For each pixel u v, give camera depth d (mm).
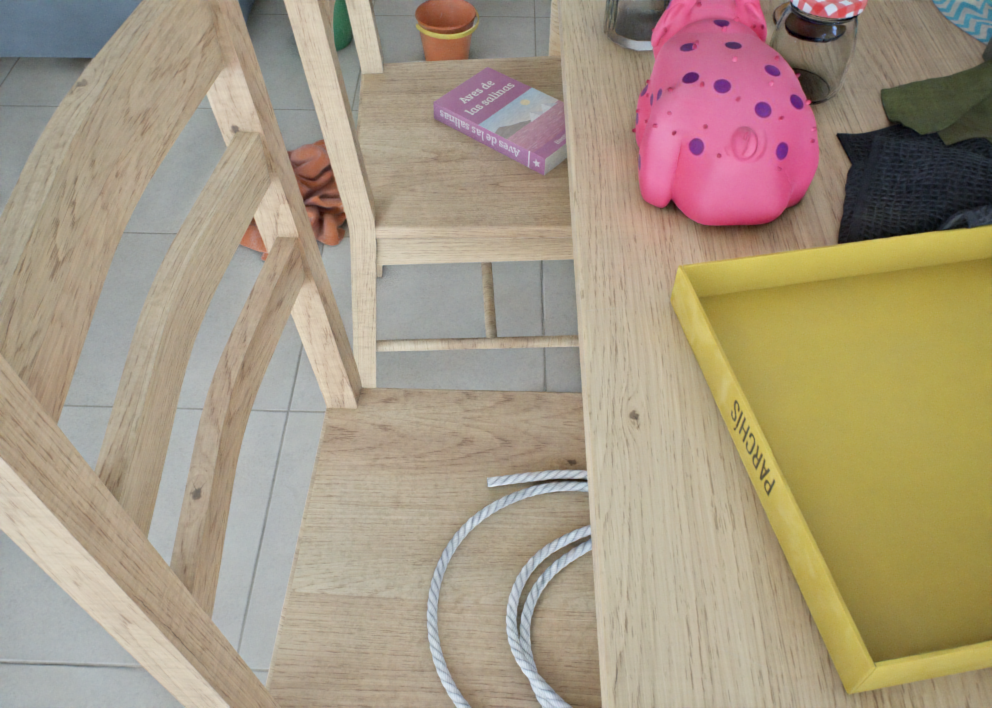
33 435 391
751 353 614
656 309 645
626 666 473
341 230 1812
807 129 671
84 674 1222
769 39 890
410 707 747
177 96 577
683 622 489
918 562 509
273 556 1338
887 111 804
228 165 657
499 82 1316
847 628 452
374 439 928
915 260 661
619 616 491
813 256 637
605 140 781
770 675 469
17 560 1337
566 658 773
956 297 648
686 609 494
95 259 485
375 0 2452
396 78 1378
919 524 525
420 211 1168
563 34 901
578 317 669
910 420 575
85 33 2110
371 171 1225
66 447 415
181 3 567
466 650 779
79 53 2151
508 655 775
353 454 916
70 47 2140
